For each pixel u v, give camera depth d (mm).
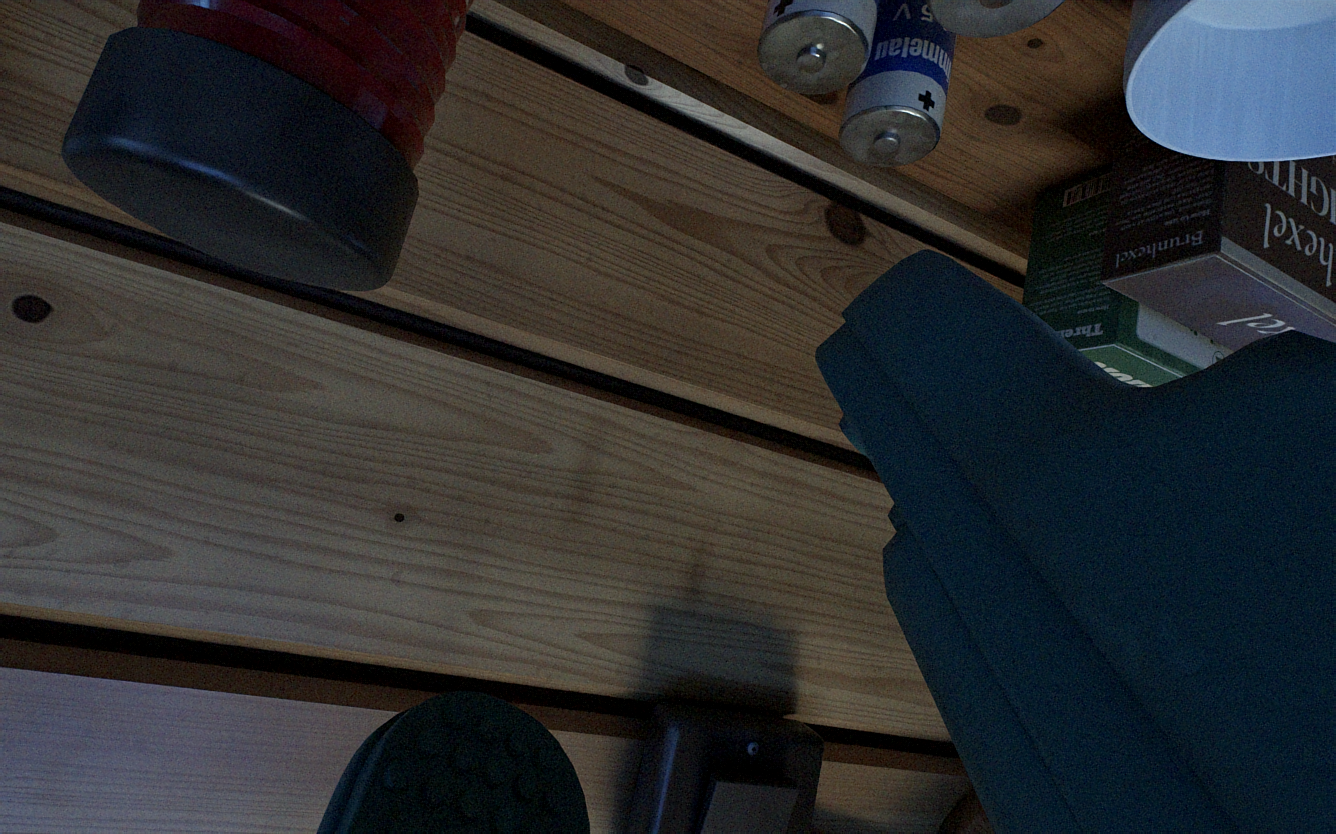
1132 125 236
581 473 269
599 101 286
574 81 282
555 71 285
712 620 284
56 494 206
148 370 218
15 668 198
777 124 320
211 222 90
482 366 258
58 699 201
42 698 200
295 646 228
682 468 286
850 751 309
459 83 264
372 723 232
